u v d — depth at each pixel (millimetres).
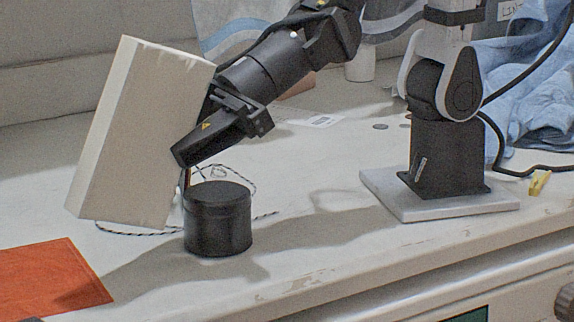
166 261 1105
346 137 1492
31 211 1244
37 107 1581
